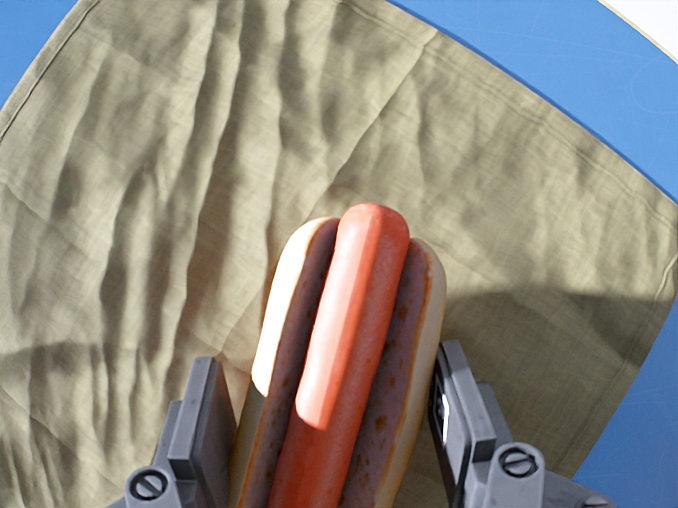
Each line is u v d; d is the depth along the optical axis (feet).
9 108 0.535
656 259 0.522
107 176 0.528
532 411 0.512
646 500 0.506
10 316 0.518
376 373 0.457
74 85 0.536
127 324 0.518
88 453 0.508
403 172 0.528
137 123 0.532
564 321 0.518
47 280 0.521
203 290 0.521
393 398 0.428
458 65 0.536
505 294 0.519
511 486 0.307
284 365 0.427
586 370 0.514
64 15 0.546
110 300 0.520
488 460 0.351
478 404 0.373
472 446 0.347
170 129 0.532
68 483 0.506
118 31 0.539
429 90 0.534
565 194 0.527
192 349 0.517
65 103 0.534
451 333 0.518
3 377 0.513
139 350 0.517
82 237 0.524
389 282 0.405
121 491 0.505
